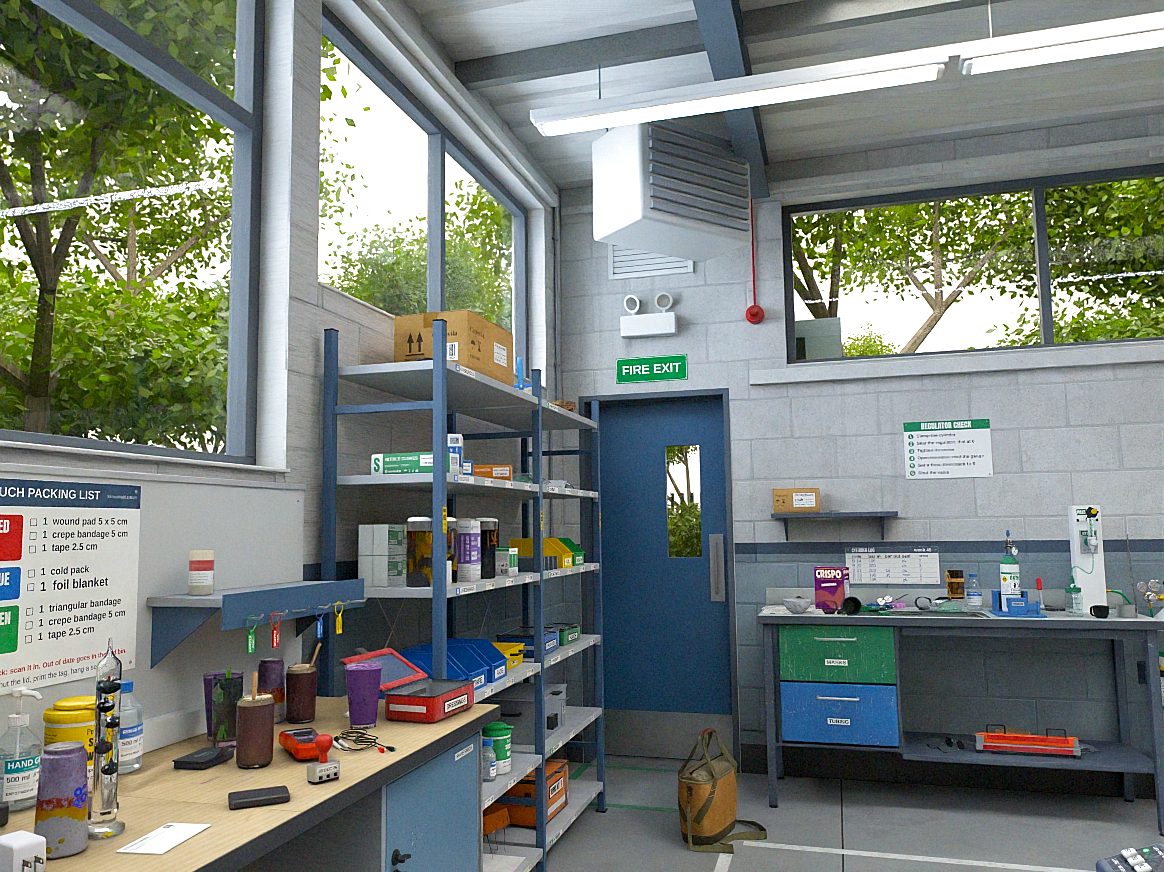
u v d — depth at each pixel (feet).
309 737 6.011
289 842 6.112
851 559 15.155
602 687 13.578
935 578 14.750
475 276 55.677
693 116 14.456
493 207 32.379
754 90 11.214
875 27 11.806
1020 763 12.688
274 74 8.714
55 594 5.637
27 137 20.486
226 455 7.970
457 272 56.945
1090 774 13.888
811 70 11.060
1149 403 14.098
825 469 15.431
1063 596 14.115
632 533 16.818
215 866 4.145
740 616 15.624
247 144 8.533
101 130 23.181
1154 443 14.029
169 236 40.892
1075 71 13.040
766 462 15.729
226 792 5.213
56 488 5.676
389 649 7.917
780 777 14.990
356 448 9.538
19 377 29.422
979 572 14.595
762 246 16.087
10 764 4.895
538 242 16.287
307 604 7.177
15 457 5.550
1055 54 10.272
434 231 12.673
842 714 13.276
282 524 8.004
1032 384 14.616
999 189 15.323
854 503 15.244
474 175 14.348
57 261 24.321
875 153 15.662
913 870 10.976
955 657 14.579
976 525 14.660
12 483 5.374
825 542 15.325
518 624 14.127
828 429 15.476
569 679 16.408
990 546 14.572
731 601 15.675
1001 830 12.349
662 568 16.596
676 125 13.619
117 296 30.862
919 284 40.824
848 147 15.566
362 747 6.245
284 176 8.575
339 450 9.206
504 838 11.021
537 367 16.076
